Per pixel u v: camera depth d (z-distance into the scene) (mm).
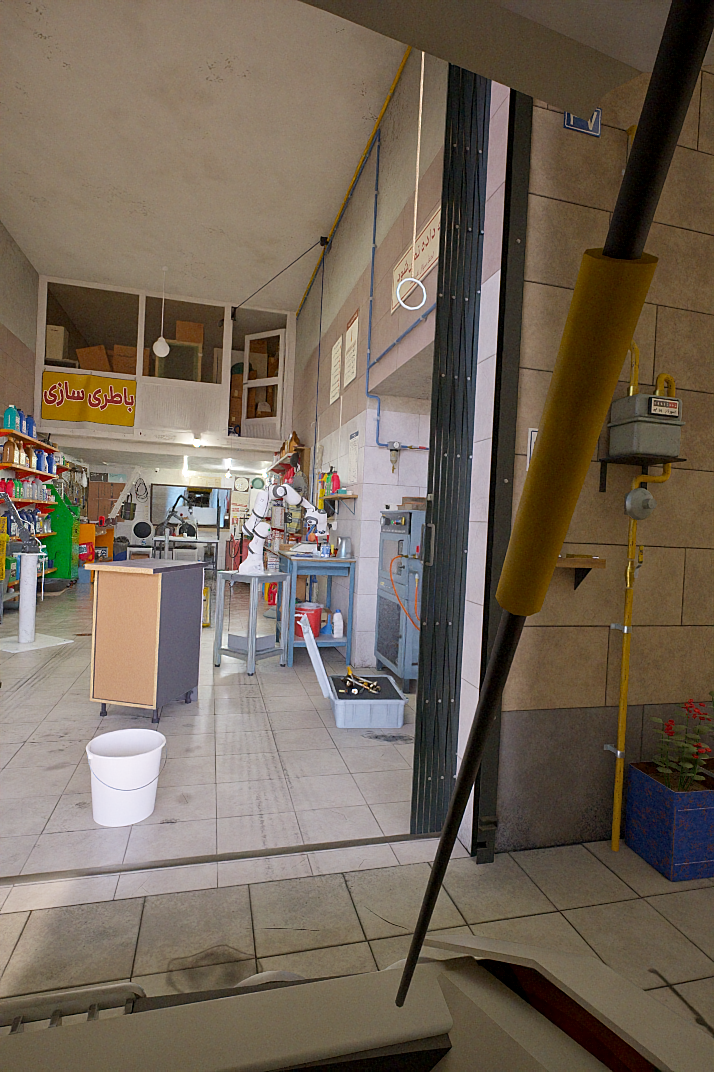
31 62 3947
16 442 6362
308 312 7345
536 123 1912
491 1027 460
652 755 2111
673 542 2110
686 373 2105
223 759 2594
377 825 2089
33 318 7379
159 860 1813
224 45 3727
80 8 3504
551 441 136
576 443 133
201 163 4987
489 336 1956
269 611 6429
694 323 2109
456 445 2016
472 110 2005
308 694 3629
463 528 2043
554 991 534
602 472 2012
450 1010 497
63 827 1977
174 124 4505
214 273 7231
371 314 4227
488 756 1875
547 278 1940
